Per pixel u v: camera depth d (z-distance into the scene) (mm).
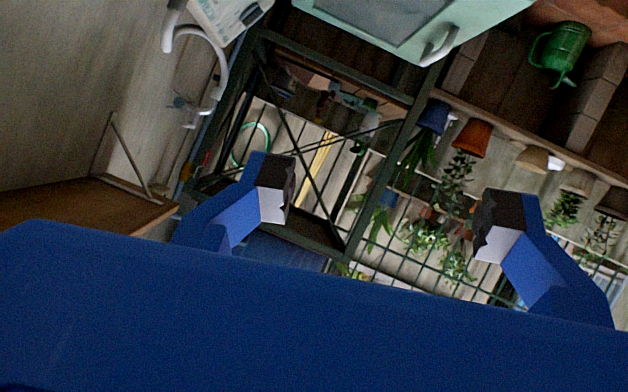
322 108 1925
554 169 2423
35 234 106
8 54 474
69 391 82
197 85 1321
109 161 890
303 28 2270
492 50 2321
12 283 97
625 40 2025
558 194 2444
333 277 100
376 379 84
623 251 2505
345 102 2105
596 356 87
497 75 2340
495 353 87
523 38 2318
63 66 586
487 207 130
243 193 126
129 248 104
